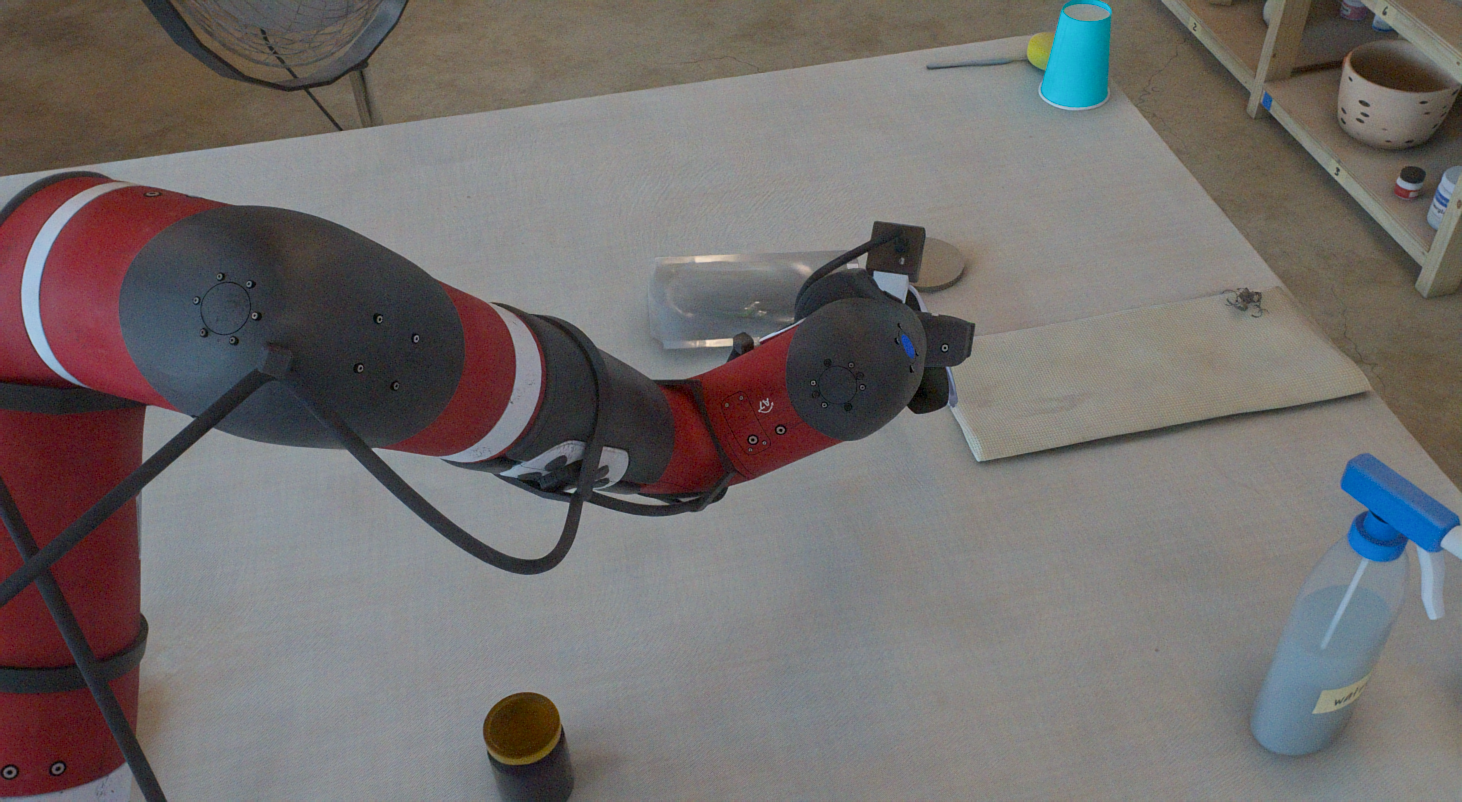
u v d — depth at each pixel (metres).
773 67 3.389
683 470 0.914
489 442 0.698
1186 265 1.458
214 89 3.399
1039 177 1.591
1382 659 1.078
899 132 1.674
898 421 1.296
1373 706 1.047
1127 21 3.495
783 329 0.964
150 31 3.636
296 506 1.242
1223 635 1.100
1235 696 1.057
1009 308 1.415
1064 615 1.120
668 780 1.019
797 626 1.121
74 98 3.387
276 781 1.031
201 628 1.142
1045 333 1.378
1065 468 1.243
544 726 0.961
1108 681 1.071
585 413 0.754
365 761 1.041
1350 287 2.670
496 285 1.475
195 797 1.024
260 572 1.185
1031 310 1.412
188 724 1.072
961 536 1.187
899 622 1.120
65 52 3.563
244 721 1.072
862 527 1.198
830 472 1.249
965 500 1.218
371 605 1.153
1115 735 1.035
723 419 0.923
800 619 1.126
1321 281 2.687
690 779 1.019
